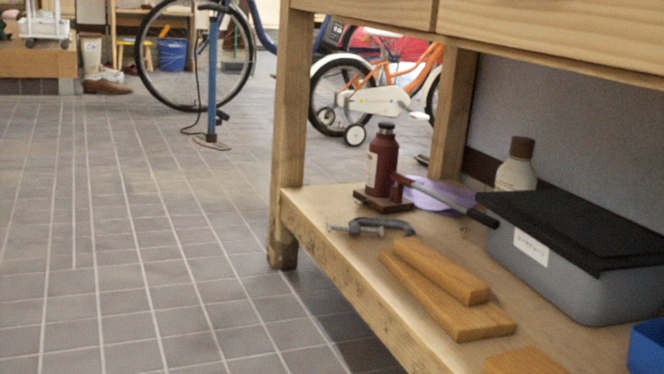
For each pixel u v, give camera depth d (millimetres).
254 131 3088
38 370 1131
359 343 1309
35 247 1623
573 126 1362
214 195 2130
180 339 1268
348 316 1414
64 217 1834
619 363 889
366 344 1308
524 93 1508
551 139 1429
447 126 1679
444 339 918
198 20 4960
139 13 4768
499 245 1186
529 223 1076
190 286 1490
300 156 1535
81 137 2718
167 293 1448
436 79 3212
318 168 2550
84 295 1406
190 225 1856
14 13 5220
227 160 2555
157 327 1306
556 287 1031
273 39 7160
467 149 1737
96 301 1386
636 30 516
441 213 1448
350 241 1248
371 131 3304
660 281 985
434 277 1040
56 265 1535
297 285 1541
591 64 586
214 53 2654
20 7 5719
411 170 2639
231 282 1525
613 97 1254
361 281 1108
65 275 1489
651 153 1175
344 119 3551
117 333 1269
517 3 656
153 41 4874
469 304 969
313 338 1314
